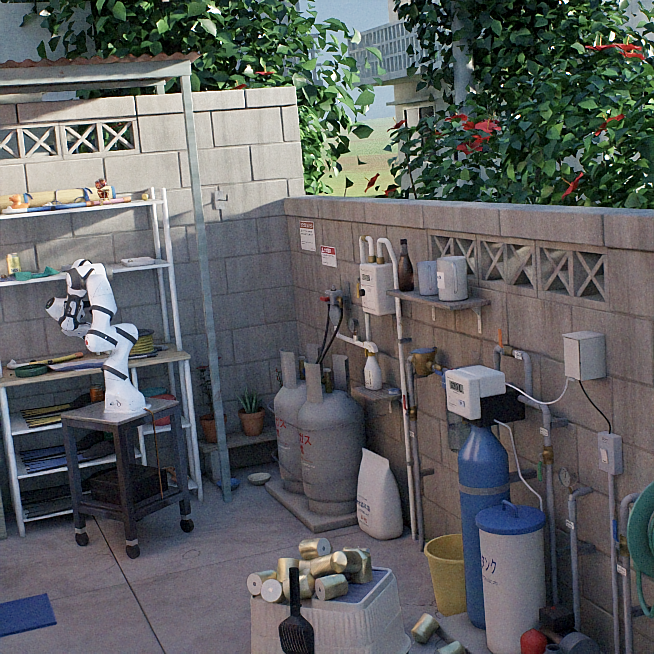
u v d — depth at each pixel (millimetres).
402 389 4549
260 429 5784
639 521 2668
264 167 5766
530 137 4260
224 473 5346
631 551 2671
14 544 5022
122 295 5572
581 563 3506
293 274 5880
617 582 3319
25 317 5404
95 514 4806
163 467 5765
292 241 5818
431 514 4577
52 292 5438
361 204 4796
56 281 5439
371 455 4762
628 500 3091
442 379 3964
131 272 5574
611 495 3245
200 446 5660
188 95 5033
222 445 5323
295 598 3213
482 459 3543
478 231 3816
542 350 3547
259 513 5172
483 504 3566
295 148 5817
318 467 4891
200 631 3942
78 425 4761
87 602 4287
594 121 4116
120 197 5502
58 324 5470
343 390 5049
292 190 5842
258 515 5145
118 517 4711
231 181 5709
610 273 3134
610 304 3154
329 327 5452
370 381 4722
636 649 3273
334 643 3183
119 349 4794
